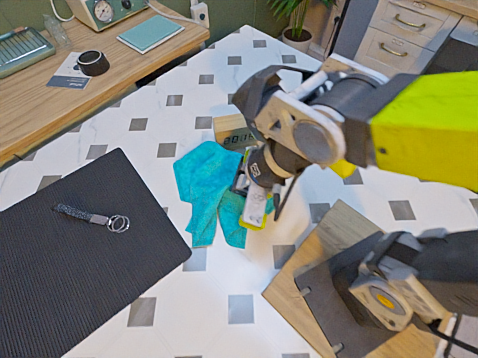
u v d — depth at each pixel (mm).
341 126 177
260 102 240
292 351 355
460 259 193
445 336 228
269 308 383
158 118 593
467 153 121
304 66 684
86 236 443
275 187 298
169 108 609
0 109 700
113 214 464
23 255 427
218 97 627
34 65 801
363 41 1358
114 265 416
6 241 440
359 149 173
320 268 391
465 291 177
